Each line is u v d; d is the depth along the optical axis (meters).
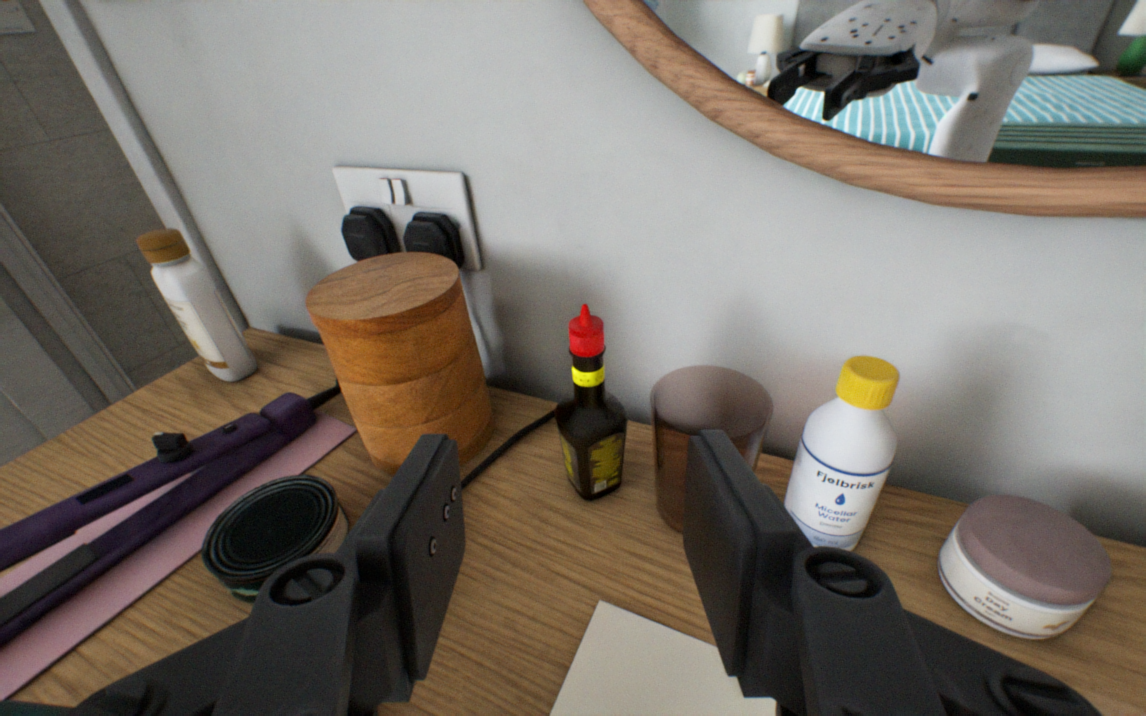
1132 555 0.312
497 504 0.383
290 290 0.610
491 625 0.307
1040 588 0.255
